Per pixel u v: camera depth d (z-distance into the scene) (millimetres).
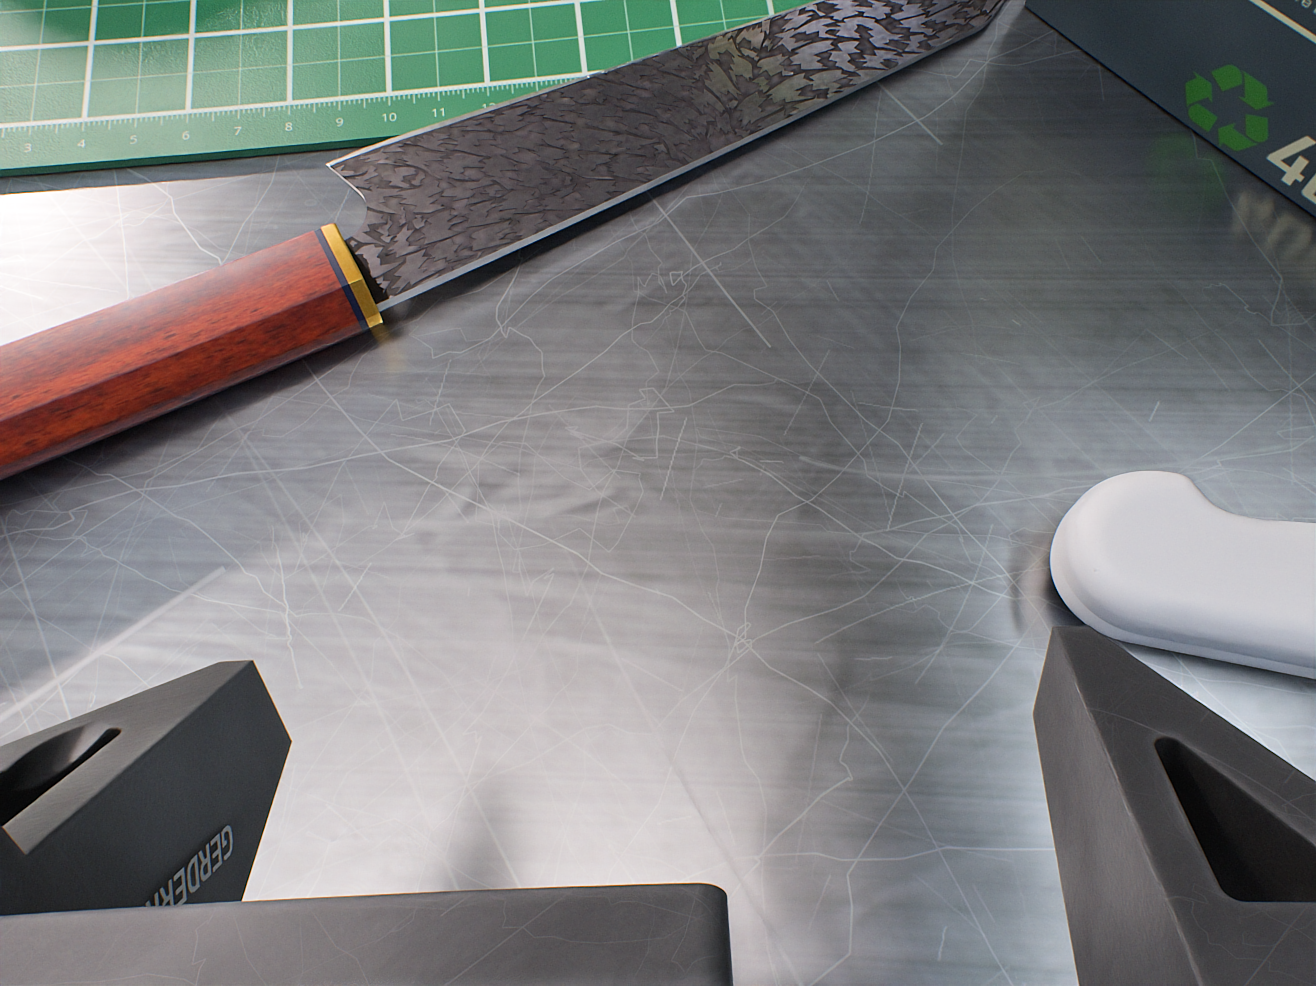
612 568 230
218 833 120
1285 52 241
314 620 228
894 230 263
